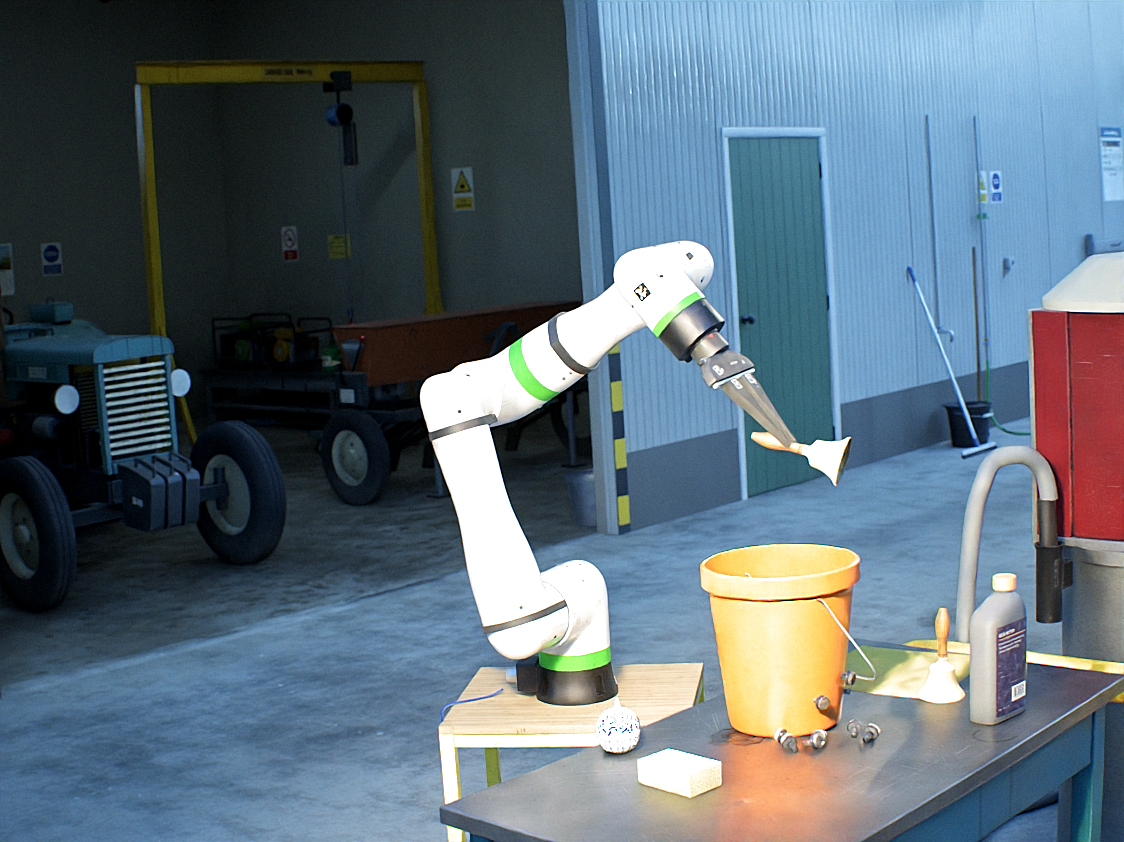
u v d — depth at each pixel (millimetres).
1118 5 13034
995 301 11529
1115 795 3514
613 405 8648
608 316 2934
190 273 15110
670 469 9002
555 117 12268
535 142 12444
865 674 2959
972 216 11261
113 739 5618
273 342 14388
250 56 14789
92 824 4769
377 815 4788
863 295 10295
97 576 8410
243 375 14223
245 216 15124
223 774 5212
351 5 13721
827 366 10039
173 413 8092
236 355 14485
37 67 13819
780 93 9611
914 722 2664
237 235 15248
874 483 9706
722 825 2284
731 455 9381
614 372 8644
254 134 14879
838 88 10041
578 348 2973
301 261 14614
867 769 2461
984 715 2606
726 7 9226
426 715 5764
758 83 9456
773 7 9544
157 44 14707
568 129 12193
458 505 2931
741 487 9447
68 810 4894
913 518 8601
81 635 7153
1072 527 3531
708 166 9149
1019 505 8719
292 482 11160
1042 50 12011
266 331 15111
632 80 8674
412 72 12615
